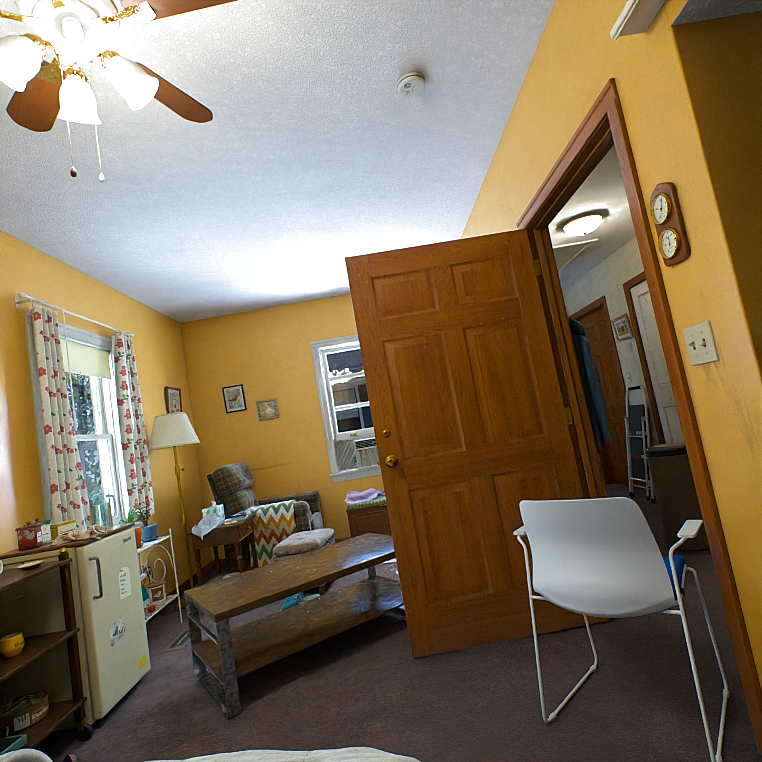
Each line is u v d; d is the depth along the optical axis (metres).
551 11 1.925
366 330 2.506
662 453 3.258
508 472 2.447
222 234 3.368
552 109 2.063
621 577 1.525
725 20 1.294
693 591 2.569
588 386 2.601
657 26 1.344
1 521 2.471
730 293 1.247
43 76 1.544
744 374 1.247
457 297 2.540
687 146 1.309
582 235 4.154
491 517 2.419
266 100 2.147
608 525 1.529
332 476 5.073
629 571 1.522
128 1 1.343
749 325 1.211
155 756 1.932
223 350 5.264
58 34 1.287
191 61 1.869
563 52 1.886
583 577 1.583
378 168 2.867
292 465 5.129
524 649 2.269
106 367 3.696
